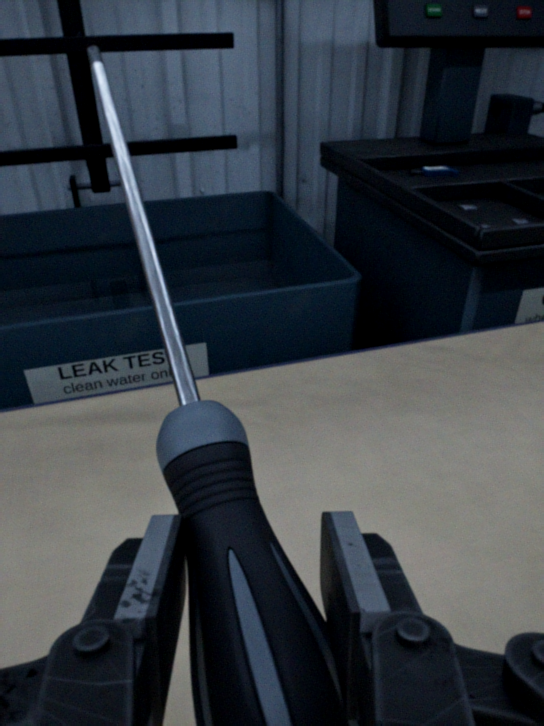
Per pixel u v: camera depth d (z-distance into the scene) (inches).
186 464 4.83
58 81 42.25
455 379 19.27
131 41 33.70
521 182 35.20
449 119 42.97
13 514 14.10
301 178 52.69
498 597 11.99
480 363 20.15
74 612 11.74
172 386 19.01
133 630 3.29
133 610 3.34
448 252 31.58
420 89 50.98
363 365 20.08
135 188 7.25
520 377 19.35
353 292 32.35
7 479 15.18
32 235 44.51
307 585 12.31
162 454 5.03
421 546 13.20
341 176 42.11
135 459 15.87
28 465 15.66
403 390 18.73
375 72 49.20
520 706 2.76
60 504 14.40
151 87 44.67
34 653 10.95
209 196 47.15
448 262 31.75
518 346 21.17
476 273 29.57
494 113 49.97
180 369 5.69
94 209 44.84
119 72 43.39
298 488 14.87
